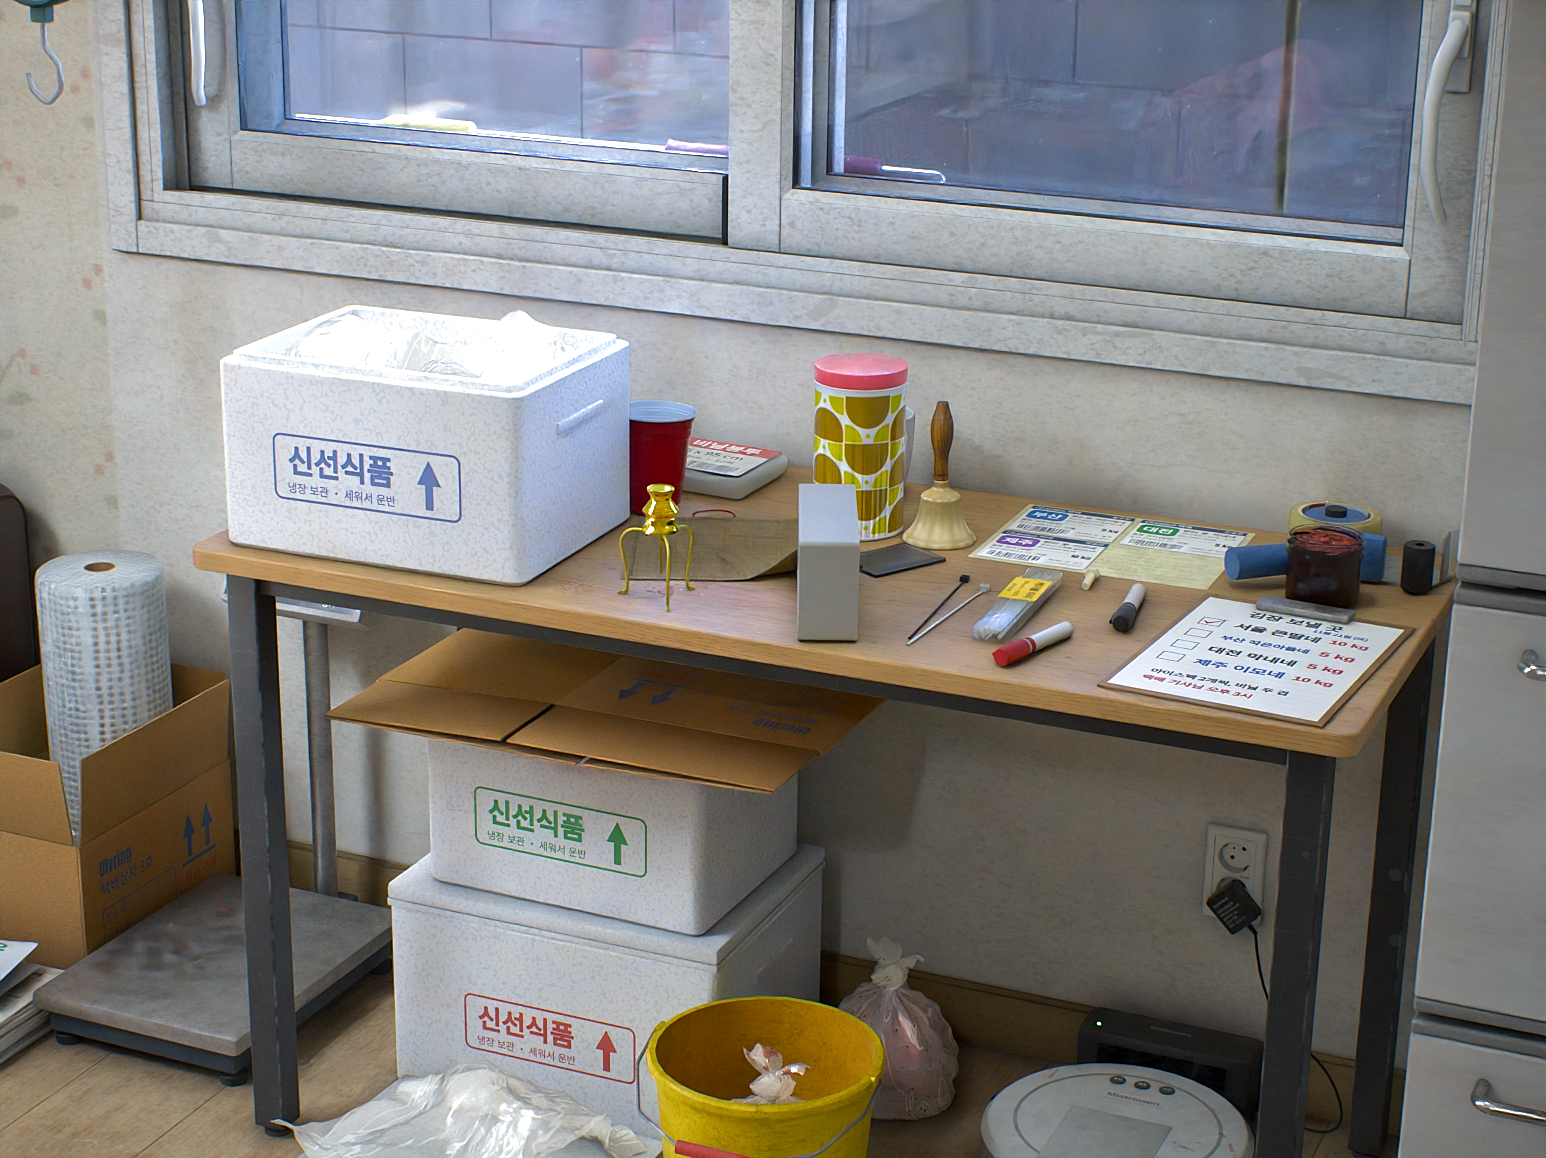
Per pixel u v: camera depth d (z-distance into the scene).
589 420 3.037
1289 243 3.113
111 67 3.653
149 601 3.705
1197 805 3.336
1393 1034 3.232
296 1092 3.309
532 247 3.486
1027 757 3.411
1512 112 2.260
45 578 3.692
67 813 3.555
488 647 3.412
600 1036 3.290
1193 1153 3.127
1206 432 3.196
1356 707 2.642
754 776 3.017
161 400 3.791
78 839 3.781
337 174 3.648
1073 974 3.472
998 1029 3.529
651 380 3.472
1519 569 2.368
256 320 3.689
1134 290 3.201
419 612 3.005
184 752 3.754
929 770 3.472
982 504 3.258
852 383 3.057
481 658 3.373
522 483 2.910
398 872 3.849
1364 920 3.291
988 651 2.776
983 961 3.520
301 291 3.646
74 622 3.670
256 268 3.665
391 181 3.618
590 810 3.227
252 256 3.649
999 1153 3.135
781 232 3.360
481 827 3.301
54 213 3.774
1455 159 3.008
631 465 3.176
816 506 2.874
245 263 3.657
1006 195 3.348
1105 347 3.204
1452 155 3.008
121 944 3.615
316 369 2.968
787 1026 3.214
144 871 3.714
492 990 3.335
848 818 3.540
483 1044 3.364
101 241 3.755
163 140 3.702
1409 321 3.062
